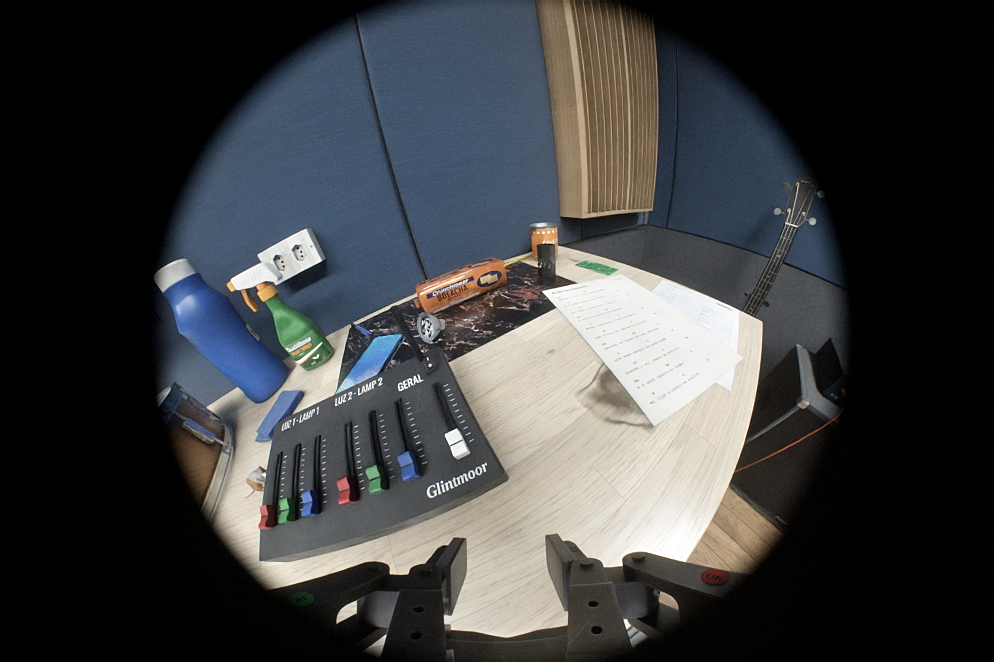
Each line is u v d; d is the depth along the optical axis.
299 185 0.227
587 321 0.285
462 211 0.441
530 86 0.317
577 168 0.438
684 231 0.752
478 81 0.269
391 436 0.141
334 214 0.295
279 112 0.133
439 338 0.308
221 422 0.166
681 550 0.064
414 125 0.279
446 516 0.117
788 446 0.246
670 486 0.102
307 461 0.117
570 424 0.170
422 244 0.434
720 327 0.217
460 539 0.070
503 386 0.220
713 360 0.178
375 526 0.087
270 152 0.162
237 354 0.186
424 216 0.402
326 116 0.185
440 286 0.344
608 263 0.460
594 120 0.365
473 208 0.450
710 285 0.740
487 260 0.406
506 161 0.419
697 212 0.646
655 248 0.952
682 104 0.408
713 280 0.716
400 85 0.214
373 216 0.342
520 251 0.590
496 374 0.235
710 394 0.148
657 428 0.143
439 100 0.267
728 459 0.096
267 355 0.248
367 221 0.341
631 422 0.156
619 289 0.346
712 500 0.080
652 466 0.119
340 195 0.283
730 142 0.355
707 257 0.700
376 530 0.085
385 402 0.166
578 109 0.325
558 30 0.193
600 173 0.489
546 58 0.270
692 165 0.547
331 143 0.220
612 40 0.225
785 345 0.447
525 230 0.560
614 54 0.256
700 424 0.130
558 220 0.601
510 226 0.529
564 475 0.134
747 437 0.399
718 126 0.355
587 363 0.224
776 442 0.297
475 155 0.377
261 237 0.224
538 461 0.147
